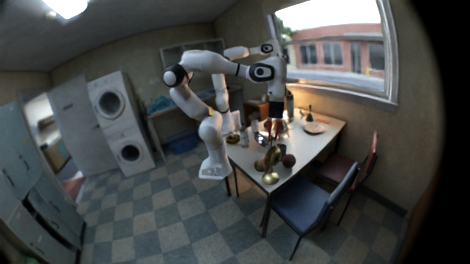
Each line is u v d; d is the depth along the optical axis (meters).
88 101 2.042
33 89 1.143
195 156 2.505
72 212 1.085
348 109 0.962
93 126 2.192
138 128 2.105
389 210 0.441
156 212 1.483
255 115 2.211
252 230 1.073
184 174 2.099
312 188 0.826
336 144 1.110
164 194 1.763
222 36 2.552
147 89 2.591
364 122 0.813
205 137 0.698
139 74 2.450
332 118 1.139
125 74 2.165
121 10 1.200
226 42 2.521
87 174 2.346
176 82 0.630
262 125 1.394
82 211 1.471
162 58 2.240
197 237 1.121
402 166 0.398
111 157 2.474
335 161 0.951
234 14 1.957
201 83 2.969
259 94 2.255
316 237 0.758
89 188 2.022
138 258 0.907
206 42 2.625
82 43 1.503
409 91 0.290
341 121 1.035
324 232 0.759
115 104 2.181
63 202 1.013
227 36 2.410
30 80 1.063
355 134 0.934
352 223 0.660
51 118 3.101
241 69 0.676
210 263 0.848
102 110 1.831
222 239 1.058
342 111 1.036
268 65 0.535
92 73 2.069
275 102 0.591
